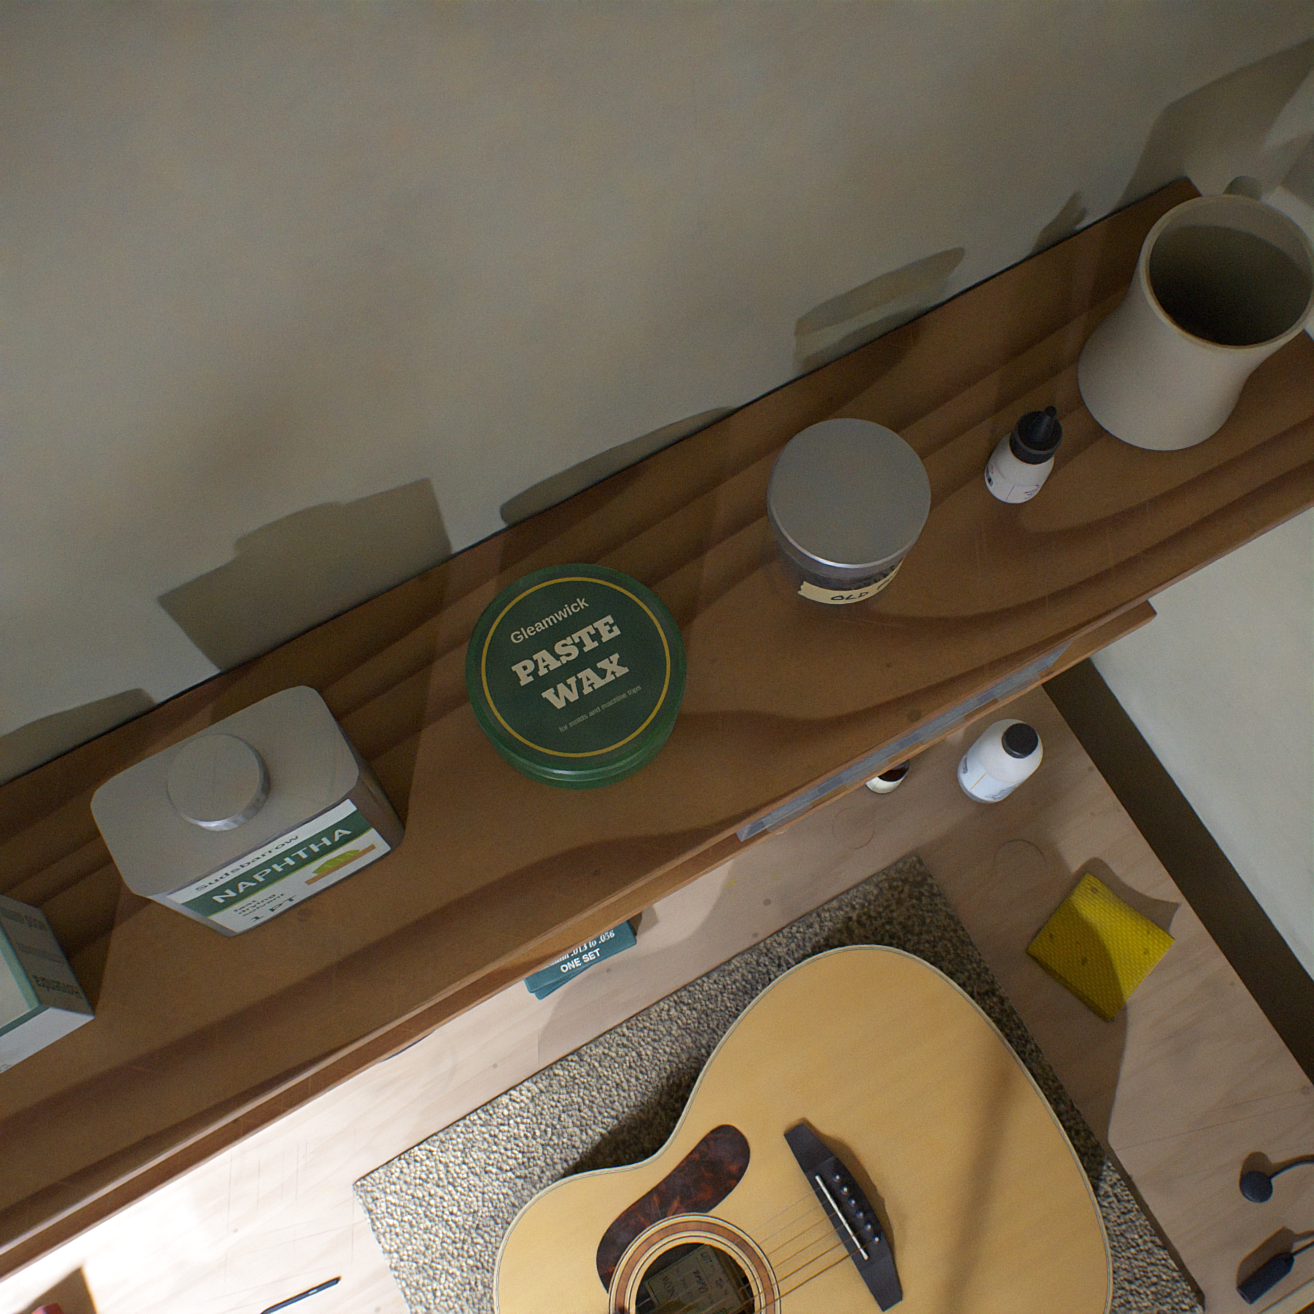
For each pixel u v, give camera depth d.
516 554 0.805
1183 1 0.699
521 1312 1.257
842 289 0.772
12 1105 0.719
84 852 0.753
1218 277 0.797
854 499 0.722
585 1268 1.265
